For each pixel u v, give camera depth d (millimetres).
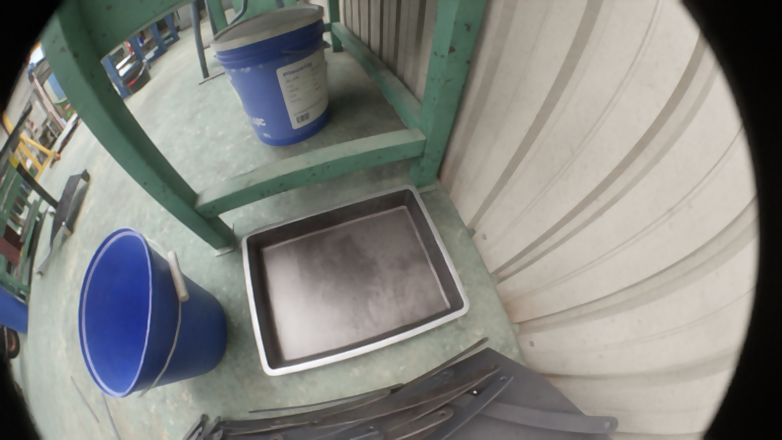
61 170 901
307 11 419
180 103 883
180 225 552
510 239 393
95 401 259
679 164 73
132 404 308
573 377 275
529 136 280
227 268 500
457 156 492
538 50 188
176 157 682
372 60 601
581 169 207
